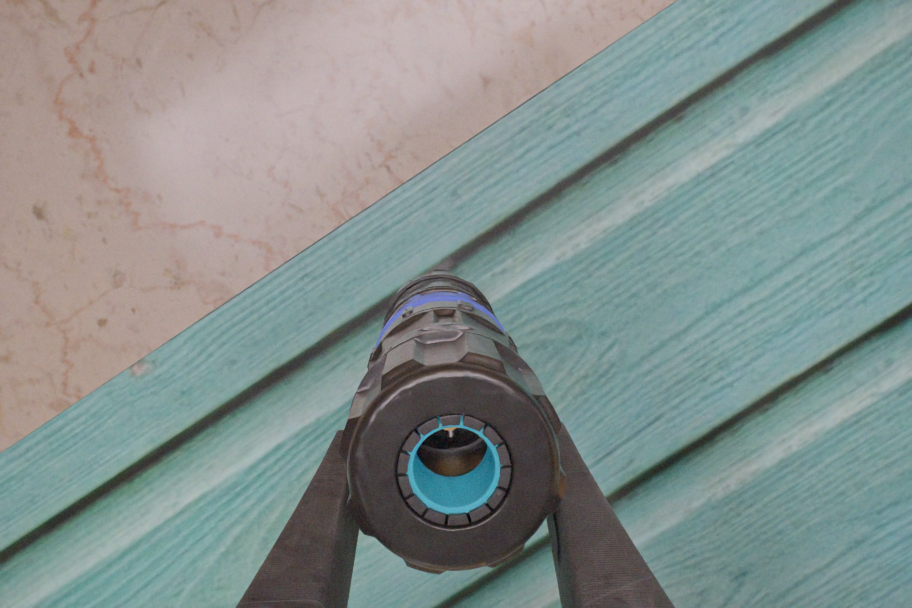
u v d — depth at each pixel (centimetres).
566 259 21.4
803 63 20.9
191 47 20.2
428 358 9.7
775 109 21.0
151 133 20.5
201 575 22.2
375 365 10.8
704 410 22.1
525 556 22.5
